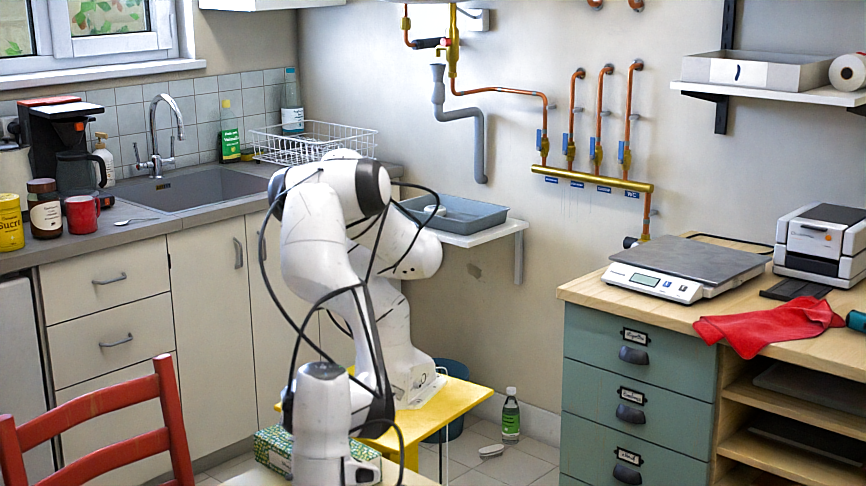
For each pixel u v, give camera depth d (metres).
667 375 2.246
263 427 3.367
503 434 3.441
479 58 3.295
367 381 1.563
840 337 2.066
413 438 1.962
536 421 3.459
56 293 2.707
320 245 1.584
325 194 1.620
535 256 3.318
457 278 3.588
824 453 2.154
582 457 2.471
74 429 2.828
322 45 3.804
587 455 2.458
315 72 3.866
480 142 3.322
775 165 2.681
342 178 1.689
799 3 2.543
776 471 2.135
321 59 3.826
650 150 2.932
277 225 3.243
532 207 3.281
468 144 3.411
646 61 2.877
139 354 2.943
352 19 3.662
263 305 3.264
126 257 2.848
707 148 2.806
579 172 3.061
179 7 3.561
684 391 2.225
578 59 3.033
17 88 3.078
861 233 2.316
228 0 3.409
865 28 2.447
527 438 3.493
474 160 3.354
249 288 3.209
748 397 2.142
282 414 1.521
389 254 1.952
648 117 2.913
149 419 3.014
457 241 3.048
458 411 2.074
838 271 2.336
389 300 2.042
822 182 2.604
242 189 3.529
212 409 3.188
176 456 2.018
